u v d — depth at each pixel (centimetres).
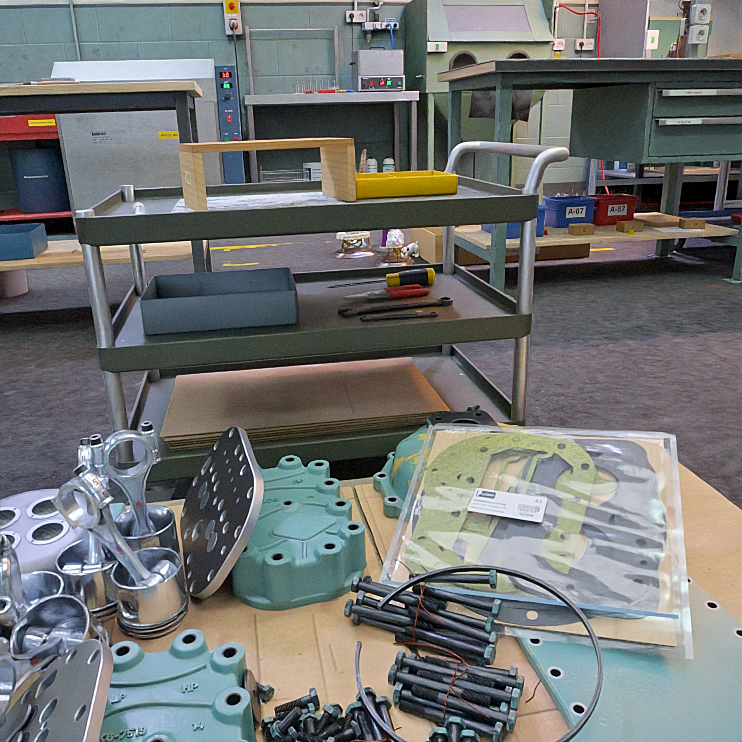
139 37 482.9
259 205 119.1
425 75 472.6
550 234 283.0
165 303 111.7
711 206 507.4
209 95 401.2
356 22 506.2
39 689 58.6
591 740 57.7
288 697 64.8
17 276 291.2
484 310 121.8
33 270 345.3
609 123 273.5
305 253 367.2
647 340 211.5
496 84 238.4
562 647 68.0
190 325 113.6
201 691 58.5
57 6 467.0
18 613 60.7
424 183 125.9
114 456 146.8
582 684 63.5
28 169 452.3
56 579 73.0
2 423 164.9
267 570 75.0
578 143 299.7
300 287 142.6
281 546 78.5
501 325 110.7
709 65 241.7
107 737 53.9
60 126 391.9
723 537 87.1
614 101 268.4
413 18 488.6
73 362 206.8
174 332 113.6
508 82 235.1
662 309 244.4
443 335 109.3
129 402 175.4
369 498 98.8
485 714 58.4
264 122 518.0
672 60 238.6
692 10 302.3
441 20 467.3
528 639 69.2
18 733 53.4
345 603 77.4
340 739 57.8
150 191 134.8
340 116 526.8
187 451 114.6
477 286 136.2
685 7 376.6
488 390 135.3
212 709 56.4
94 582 73.5
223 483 85.1
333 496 88.9
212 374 142.2
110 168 404.5
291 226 99.0
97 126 395.6
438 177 126.1
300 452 111.6
